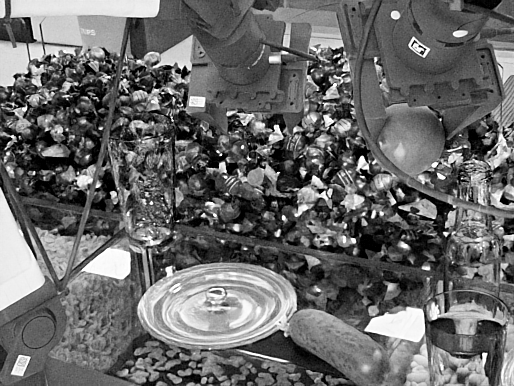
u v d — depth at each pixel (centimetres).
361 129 65.2
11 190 88.8
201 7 93.2
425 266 133.3
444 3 73.3
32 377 97.1
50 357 110.9
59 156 155.9
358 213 133.3
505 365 112.3
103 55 170.4
